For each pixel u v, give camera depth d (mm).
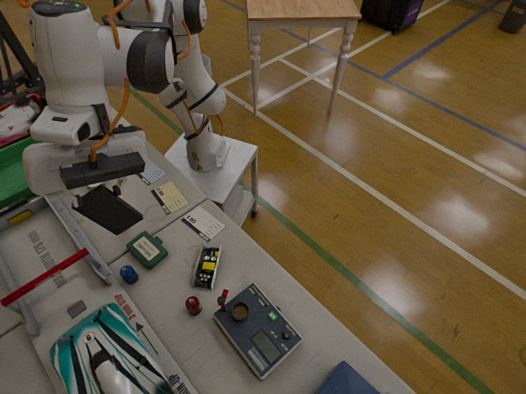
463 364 1446
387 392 696
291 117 2493
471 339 1512
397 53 3115
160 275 894
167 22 573
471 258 1771
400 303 1611
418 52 3132
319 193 2035
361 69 2928
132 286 873
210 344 786
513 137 2393
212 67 2908
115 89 2678
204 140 1245
